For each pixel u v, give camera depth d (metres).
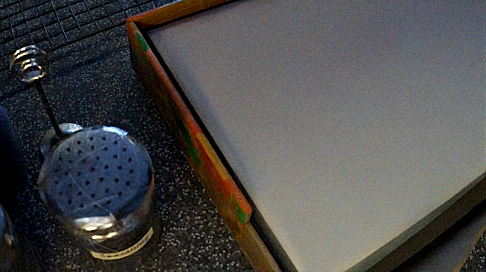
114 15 0.488
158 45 0.400
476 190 0.384
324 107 0.372
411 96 0.386
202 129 0.372
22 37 0.463
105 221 0.251
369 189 0.331
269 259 0.299
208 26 0.418
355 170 0.340
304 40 0.416
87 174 0.264
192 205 0.366
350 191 0.329
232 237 0.353
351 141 0.355
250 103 0.369
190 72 0.384
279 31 0.420
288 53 0.405
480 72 0.412
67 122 0.404
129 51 0.458
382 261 0.342
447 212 0.370
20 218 0.347
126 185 0.263
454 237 0.320
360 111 0.372
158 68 0.365
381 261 0.342
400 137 0.360
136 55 0.412
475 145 0.361
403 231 0.313
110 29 0.475
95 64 0.445
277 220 0.313
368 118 0.369
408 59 0.413
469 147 0.359
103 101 0.420
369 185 0.333
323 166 0.340
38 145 0.387
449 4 0.470
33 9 0.489
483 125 0.374
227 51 0.401
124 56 0.454
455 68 0.412
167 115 0.391
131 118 0.411
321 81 0.388
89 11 0.467
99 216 0.251
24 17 0.459
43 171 0.266
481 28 0.452
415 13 0.454
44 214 0.351
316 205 0.321
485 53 0.429
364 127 0.363
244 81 0.382
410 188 0.333
